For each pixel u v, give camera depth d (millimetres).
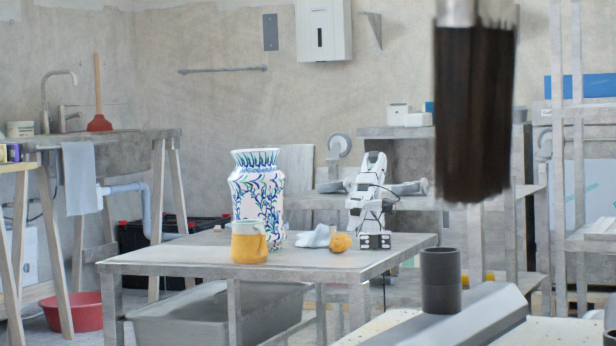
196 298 3060
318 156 5798
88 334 4777
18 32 5270
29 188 5334
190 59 6077
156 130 5222
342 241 2774
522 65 5312
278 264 2651
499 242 4933
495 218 4933
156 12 6145
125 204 6098
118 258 2850
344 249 2785
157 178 5358
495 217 4933
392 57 5585
